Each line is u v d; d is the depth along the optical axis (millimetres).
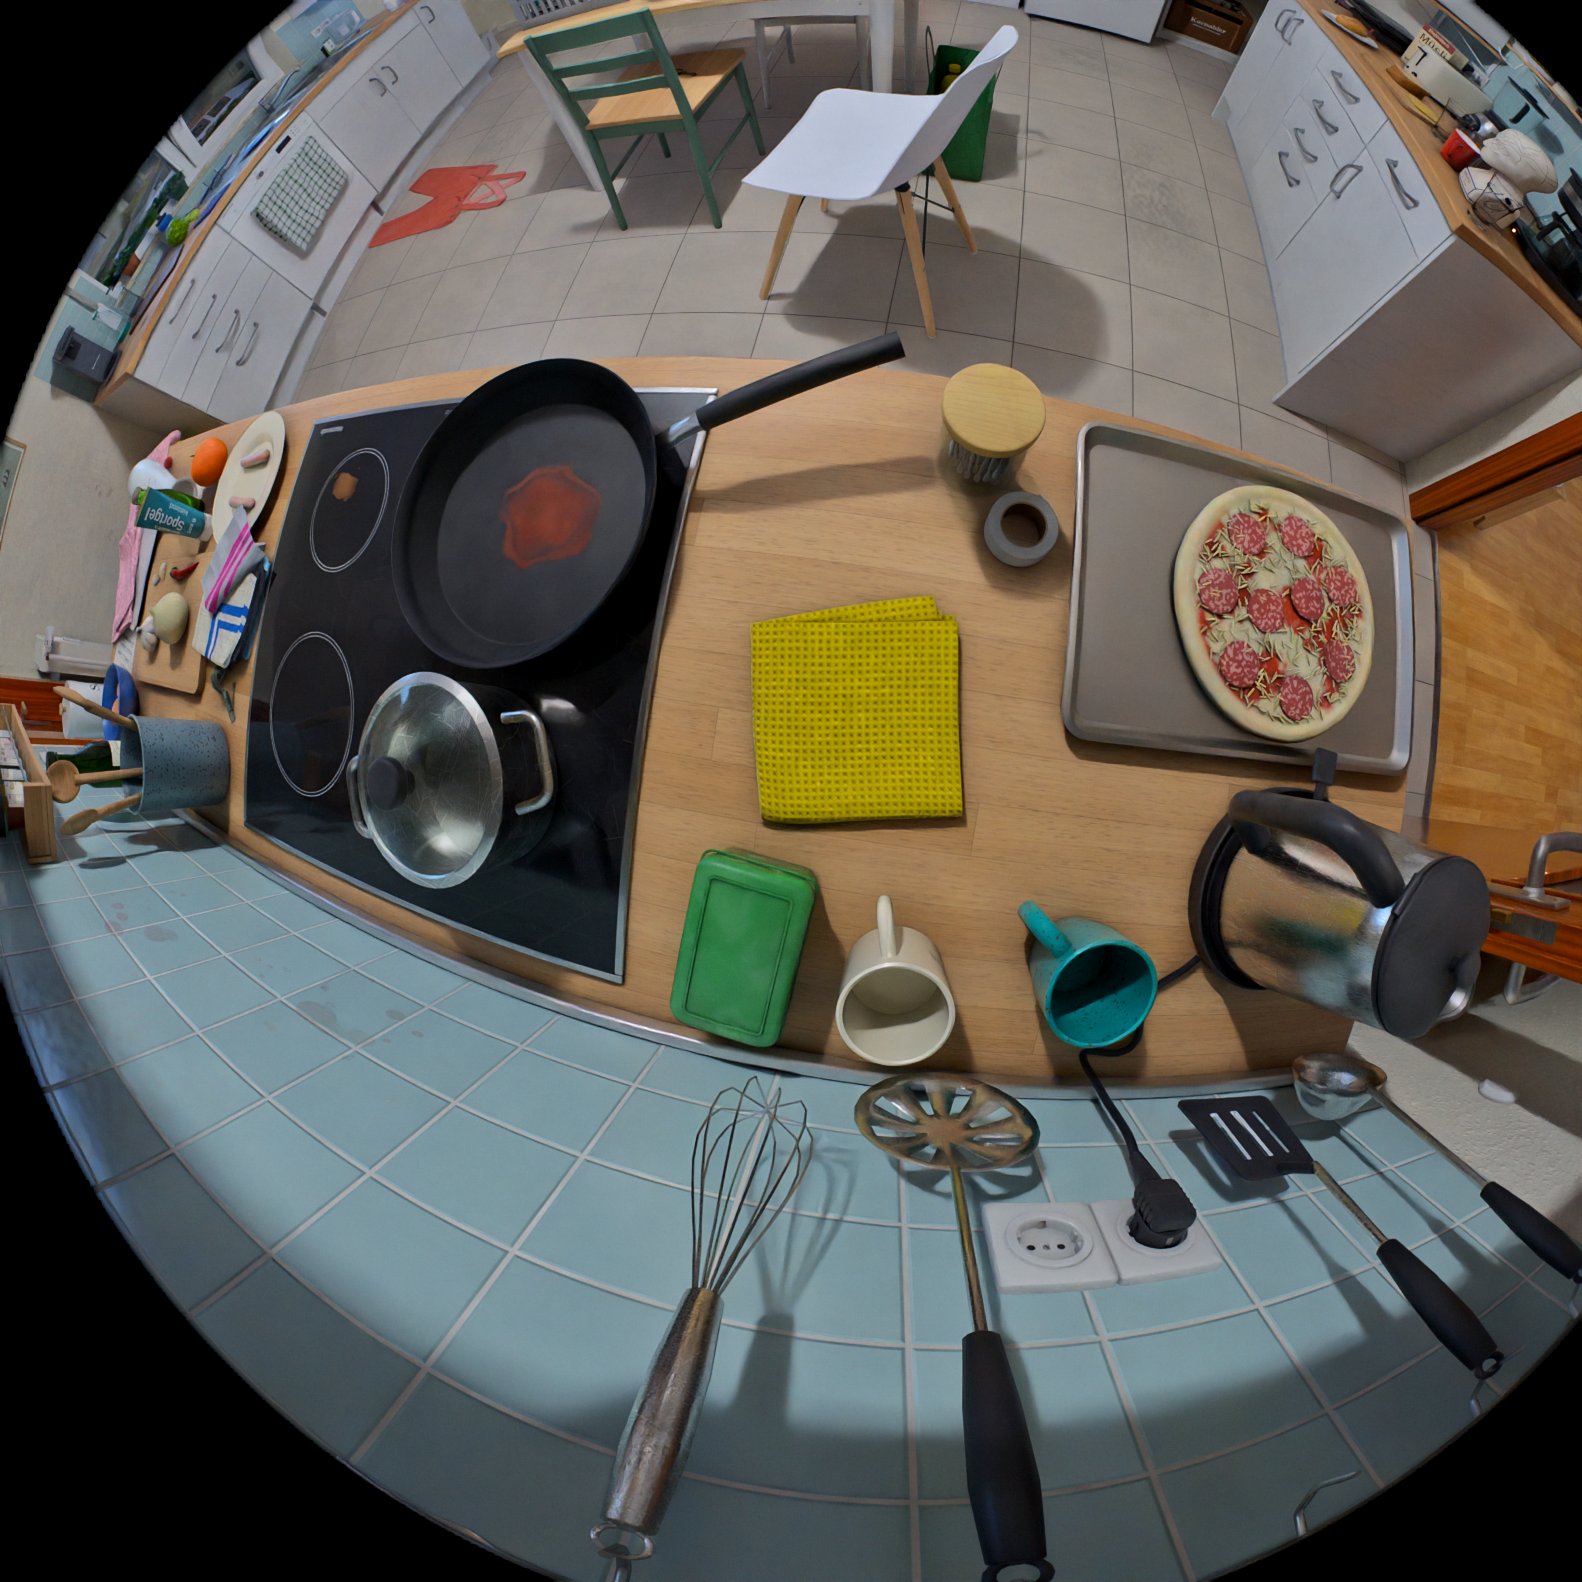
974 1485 76
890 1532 73
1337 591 478
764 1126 380
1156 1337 184
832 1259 253
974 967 485
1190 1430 112
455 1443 59
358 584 493
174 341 717
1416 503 1385
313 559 494
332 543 495
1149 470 497
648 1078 408
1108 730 484
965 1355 140
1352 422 1356
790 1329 194
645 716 487
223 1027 220
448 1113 280
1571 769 1387
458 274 1460
